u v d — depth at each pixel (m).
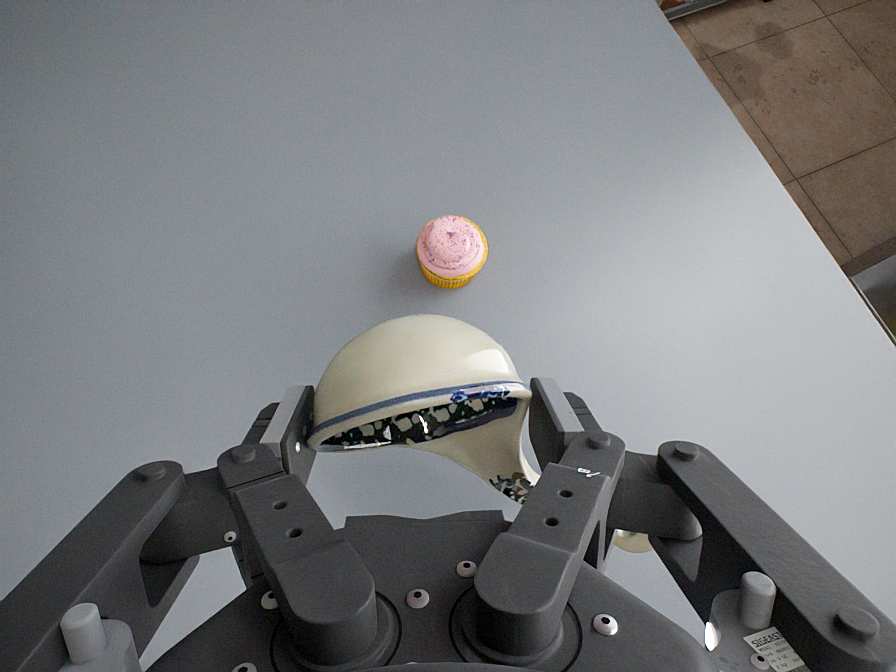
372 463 0.453
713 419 0.485
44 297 0.476
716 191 0.557
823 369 0.507
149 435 0.448
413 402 0.134
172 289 0.486
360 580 0.081
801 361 0.507
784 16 1.736
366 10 0.596
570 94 0.581
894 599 0.450
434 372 0.139
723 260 0.534
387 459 0.455
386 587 0.091
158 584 0.118
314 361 0.476
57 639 0.085
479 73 0.581
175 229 0.504
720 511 0.106
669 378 0.493
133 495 0.115
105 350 0.466
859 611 0.082
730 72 1.652
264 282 0.494
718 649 0.087
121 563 0.101
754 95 1.632
